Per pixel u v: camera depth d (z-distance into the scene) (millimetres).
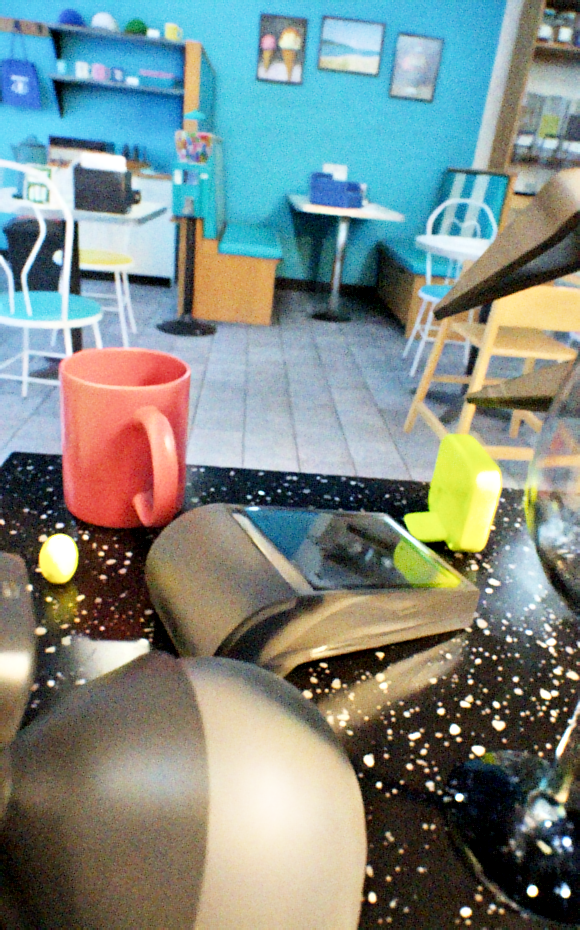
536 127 4688
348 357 3648
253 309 4069
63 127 4731
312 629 289
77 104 4673
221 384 2990
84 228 4597
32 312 2073
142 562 377
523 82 4443
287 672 293
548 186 255
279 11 4495
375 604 304
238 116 4760
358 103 4765
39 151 2598
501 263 267
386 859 231
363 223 5131
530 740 288
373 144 4889
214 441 2398
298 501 465
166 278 4849
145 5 4440
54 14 4435
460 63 4689
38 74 4581
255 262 3946
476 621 361
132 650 312
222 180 4650
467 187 4441
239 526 320
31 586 347
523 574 410
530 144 4647
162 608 313
